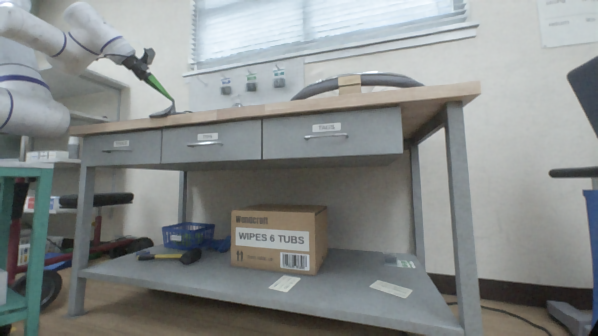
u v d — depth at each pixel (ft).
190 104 5.779
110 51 2.768
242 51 5.767
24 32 2.287
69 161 5.148
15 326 3.098
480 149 3.936
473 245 2.007
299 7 5.406
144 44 6.551
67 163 5.422
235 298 2.629
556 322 3.114
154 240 5.818
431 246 4.021
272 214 3.368
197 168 4.274
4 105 2.526
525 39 3.894
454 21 4.332
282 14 5.448
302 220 3.227
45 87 3.024
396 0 4.697
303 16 5.186
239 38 5.674
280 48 5.413
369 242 4.326
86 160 3.492
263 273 3.215
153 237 5.836
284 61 5.145
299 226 3.232
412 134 3.738
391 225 4.241
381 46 4.546
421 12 4.455
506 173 3.800
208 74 5.735
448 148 2.169
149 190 6.012
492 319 3.204
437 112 2.516
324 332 2.935
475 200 3.892
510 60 3.928
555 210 3.582
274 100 5.097
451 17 4.289
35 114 2.776
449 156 2.151
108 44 2.732
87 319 3.291
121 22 6.916
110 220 6.325
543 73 3.780
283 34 5.326
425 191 4.126
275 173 5.008
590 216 1.796
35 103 2.800
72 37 2.650
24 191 3.514
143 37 6.588
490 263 3.757
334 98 2.358
